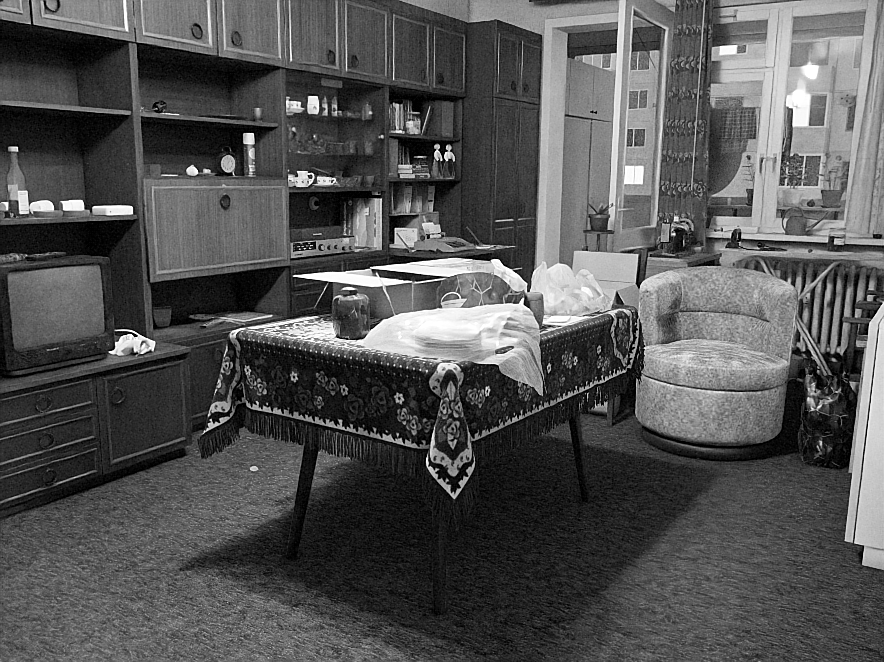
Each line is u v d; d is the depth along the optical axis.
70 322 3.090
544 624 2.289
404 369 2.108
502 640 2.207
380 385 2.169
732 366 3.512
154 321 4.103
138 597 2.408
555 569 2.610
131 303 3.647
